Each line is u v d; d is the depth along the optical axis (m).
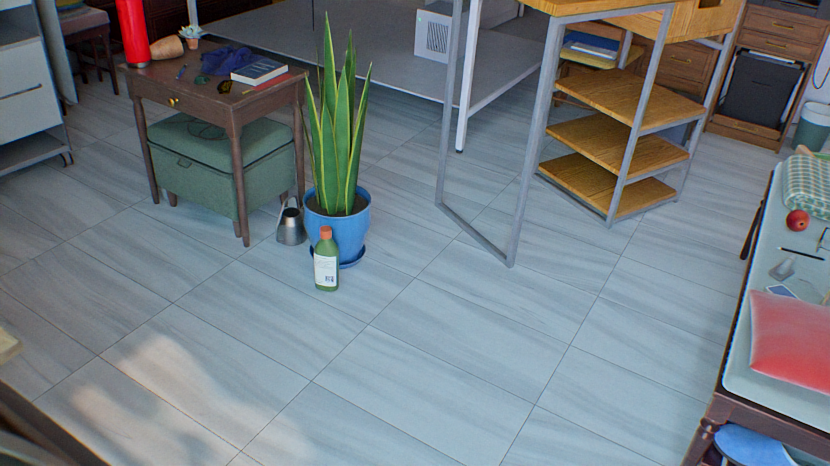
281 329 2.054
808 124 3.298
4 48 2.361
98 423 1.706
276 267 2.314
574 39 3.149
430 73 3.369
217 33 3.704
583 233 2.620
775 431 1.403
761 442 1.532
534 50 3.792
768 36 3.131
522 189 2.195
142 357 1.914
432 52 3.519
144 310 2.083
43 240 2.355
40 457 0.475
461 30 3.496
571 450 1.736
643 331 2.152
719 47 2.479
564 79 2.745
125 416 1.732
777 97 3.263
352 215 2.180
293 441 1.706
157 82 2.171
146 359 1.909
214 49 2.438
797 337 1.370
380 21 4.073
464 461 1.688
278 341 2.009
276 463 1.646
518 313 2.190
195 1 3.929
